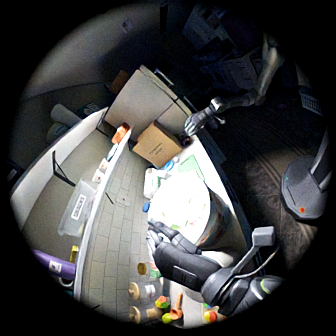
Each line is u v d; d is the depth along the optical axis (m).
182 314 0.186
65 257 0.234
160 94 0.879
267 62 0.224
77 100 0.821
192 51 2.322
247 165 1.219
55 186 0.383
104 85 1.472
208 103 2.892
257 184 1.001
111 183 0.706
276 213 0.680
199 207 0.303
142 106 0.941
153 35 1.350
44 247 0.182
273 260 0.447
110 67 1.332
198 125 0.588
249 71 1.221
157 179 0.899
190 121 0.612
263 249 0.590
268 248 0.558
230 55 1.359
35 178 0.226
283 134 0.911
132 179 0.891
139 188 0.891
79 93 0.892
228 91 2.393
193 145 0.849
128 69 2.119
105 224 0.502
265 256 0.532
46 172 0.312
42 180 0.290
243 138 1.449
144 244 0.595
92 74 1.050
